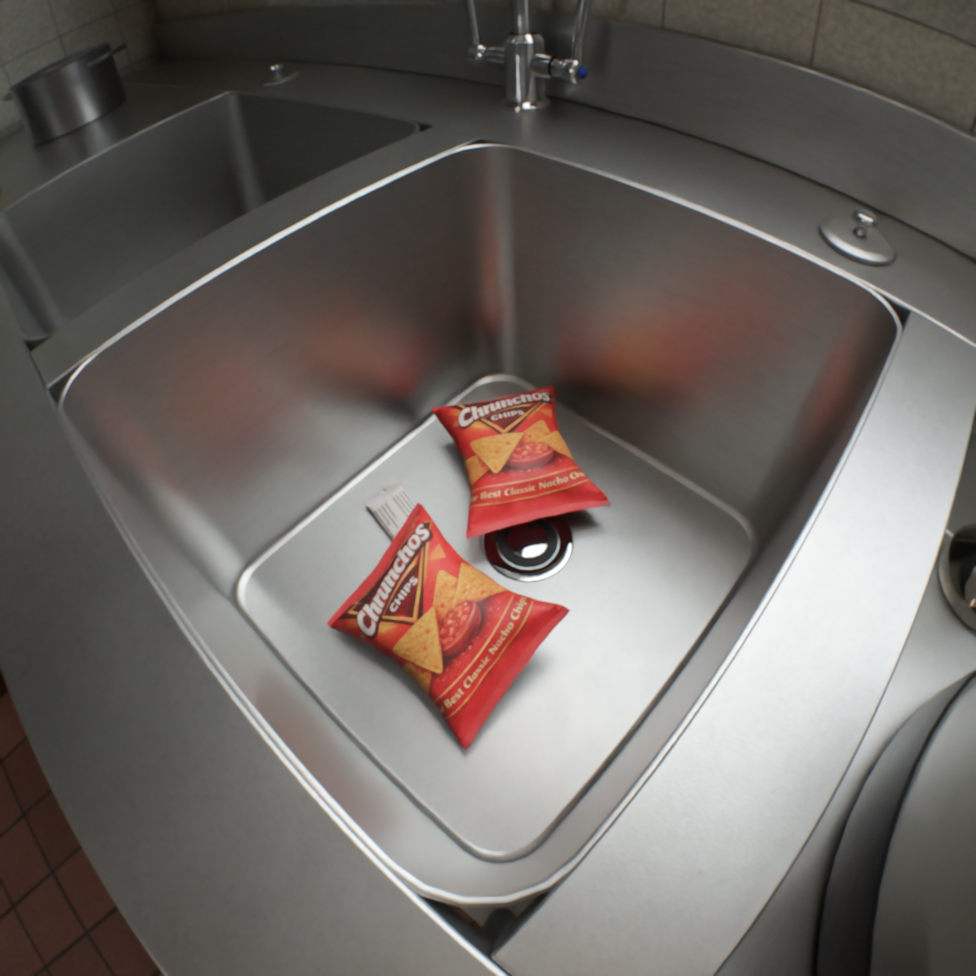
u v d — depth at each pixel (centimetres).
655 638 48.9
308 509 58.3
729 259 40.6
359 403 56.4
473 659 43.3
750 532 54.5
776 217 39.1
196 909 14.9
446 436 64.4
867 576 21.1
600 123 51.5
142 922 14.4
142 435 39.5
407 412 62.8
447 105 56.9
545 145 47.9
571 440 63.1
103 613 22.0
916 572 20.9
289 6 73.7
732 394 48.2
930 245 37.5
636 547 54.6
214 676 20.3
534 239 53.7
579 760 42.9
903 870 18.8
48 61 90.7
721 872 15.2
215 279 38.2
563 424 64.5
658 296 47.7
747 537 54.3
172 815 16.9
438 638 44.1
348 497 60.1
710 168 44.5
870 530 22.4
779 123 42.3
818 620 20.2
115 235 72.8
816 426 42.7
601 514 57.1
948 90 30.6
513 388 68.4
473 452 56.4
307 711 34.5
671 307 47.5
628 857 15.8
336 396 53.6
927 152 34.2
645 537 55.2
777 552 30.1
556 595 52.1
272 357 45.8
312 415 52.5
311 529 57.9
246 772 18.0
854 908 20.9
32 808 88.6
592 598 51.7
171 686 20.0
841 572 21.4
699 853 15.6
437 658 43.8
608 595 51.8
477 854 38.7
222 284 38.9
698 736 18.1
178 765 18.1
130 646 21.1
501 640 43.8
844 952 19.9
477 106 56.1
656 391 54.7
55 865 81.7
